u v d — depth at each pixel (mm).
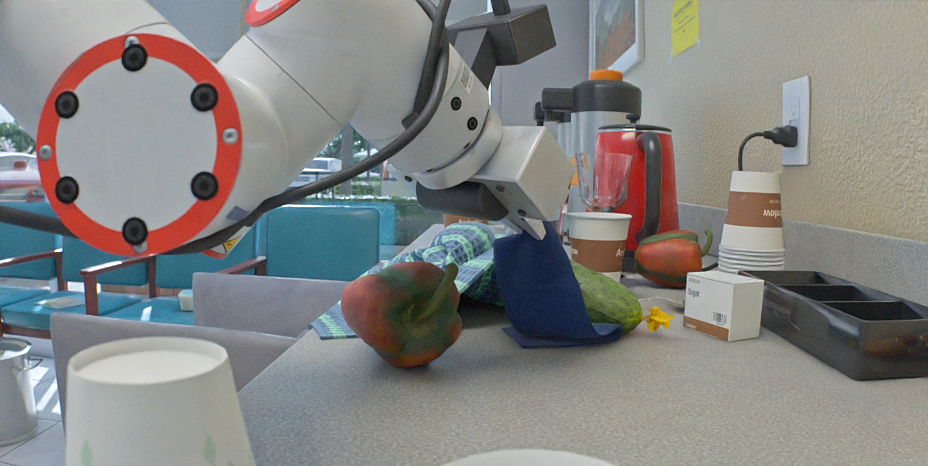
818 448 289
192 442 133
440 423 336
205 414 137
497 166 388
